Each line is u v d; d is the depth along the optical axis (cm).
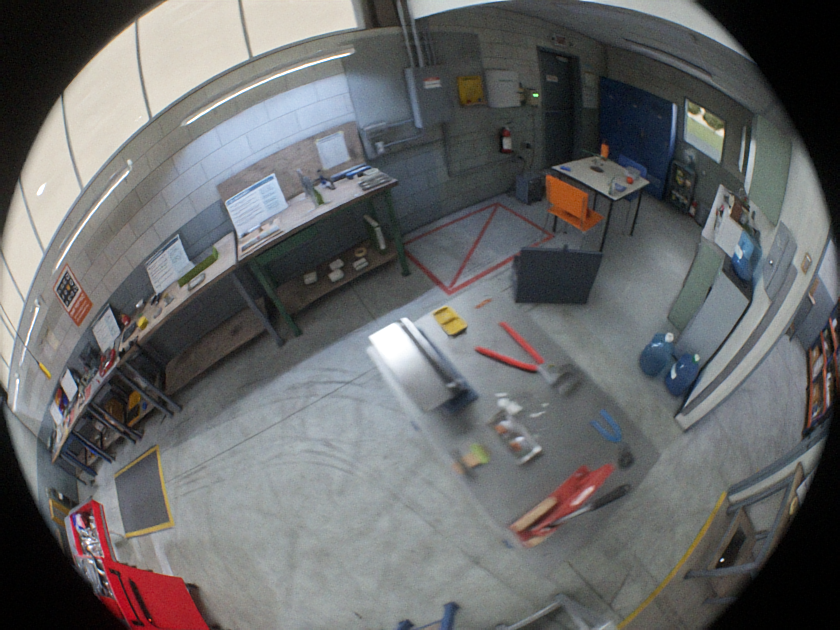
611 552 96.4
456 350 113.6
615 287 220.6
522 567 108.4
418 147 243.7
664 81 168.8
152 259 160.0
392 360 101.6
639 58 173.5
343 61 150.0
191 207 163.8
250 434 184.4
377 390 197.3
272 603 94.7
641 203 306.4
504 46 188.6
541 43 193.7
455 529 132.5
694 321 135.4
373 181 195.7
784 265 31.4
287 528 137.8
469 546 124.1
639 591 63.5
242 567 112.4
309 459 170.0
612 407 86.8
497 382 102.6
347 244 275.5
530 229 283.6
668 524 90.4
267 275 235.7
